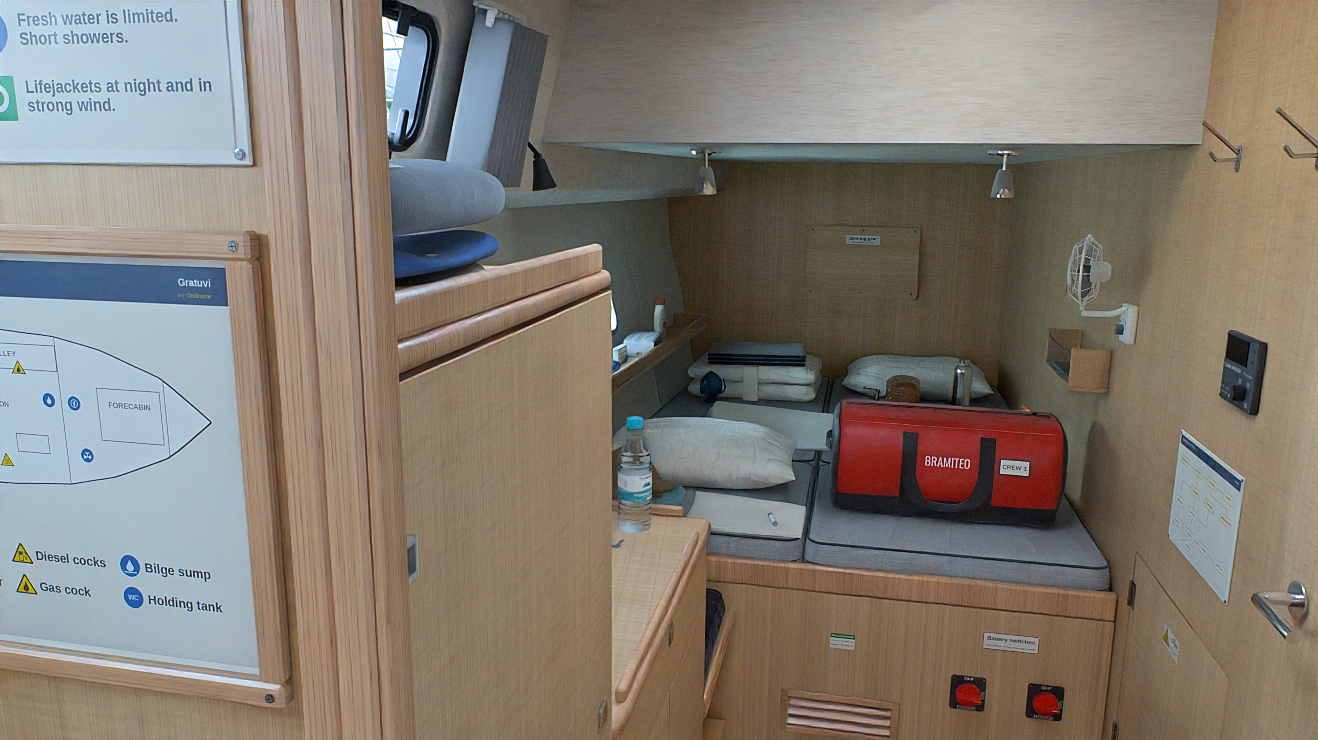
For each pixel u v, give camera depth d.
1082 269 2.089
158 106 0.432
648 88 1.986
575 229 3.163
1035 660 2.230
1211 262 1.700
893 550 2.283
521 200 2.215
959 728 2.304
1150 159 2.097
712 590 2.332
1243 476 1.513
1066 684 2.225
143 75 0.430
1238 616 1.504
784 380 3.697
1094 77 1.800
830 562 2.317
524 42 1.583
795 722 2.392
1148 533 1.974
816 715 2.376
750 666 2.392
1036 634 2.217
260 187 0.432
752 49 1.926
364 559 0.446
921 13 1.844
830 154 2.818
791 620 2.343
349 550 0.446
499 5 1.572
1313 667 1.051
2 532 0.501
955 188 4.041
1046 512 2.350
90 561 0.492
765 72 1.929
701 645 1.811
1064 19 1.792
